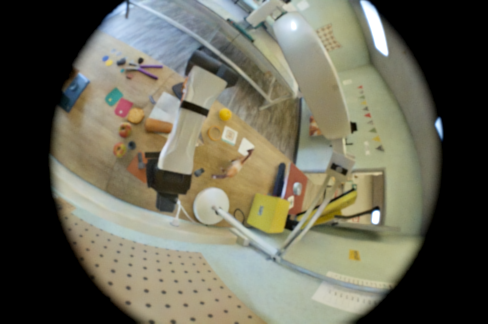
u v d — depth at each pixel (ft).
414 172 2.387
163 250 0.575
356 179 18.587
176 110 1.593
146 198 1.252
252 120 6.637
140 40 2.484
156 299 0.191
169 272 0.403
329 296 0.408
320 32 5.932
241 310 0.288
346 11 2.936
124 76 0.981
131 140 1.161
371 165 4.779
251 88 6.782
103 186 0.849
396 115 3.810
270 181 2.940
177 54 3.793
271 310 0.350
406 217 2.106
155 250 0.527
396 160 3.518
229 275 0.681
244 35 3.003
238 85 6.108
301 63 0.211
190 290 0.339
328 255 1.340
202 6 1.919
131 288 0.166
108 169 0.923
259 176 2.690
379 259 0.788
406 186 2.650
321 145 8.058
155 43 3.000
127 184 1.094
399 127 3.589
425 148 1.613
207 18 3.341
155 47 3.050
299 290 0.551
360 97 6.295
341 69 8.330
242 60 6.452
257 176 2.648
